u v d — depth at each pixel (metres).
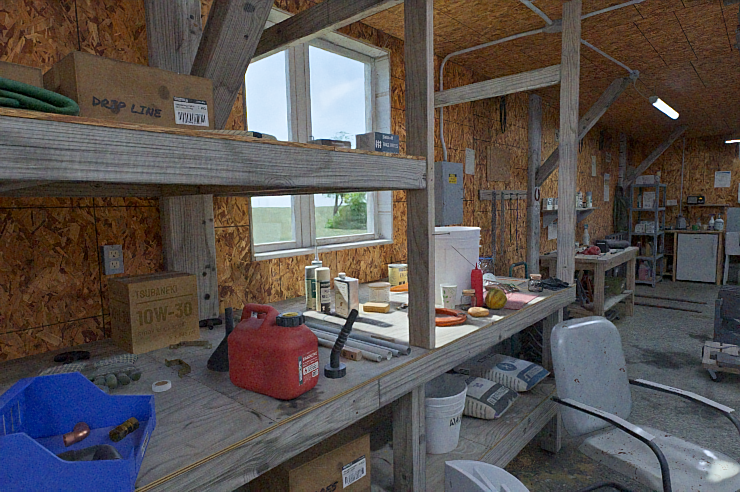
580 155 5.785
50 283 1.536
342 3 1.572
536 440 2.734
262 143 0.943
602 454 1.870
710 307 5.932
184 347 1.536
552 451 2.601
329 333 1.592
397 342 1.536
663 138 8.088
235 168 0.894
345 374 1.252
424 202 1.412
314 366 1.143
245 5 1.422
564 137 2.476
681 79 4.068
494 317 1.839
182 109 1.265
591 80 4.012
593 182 6.277
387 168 1.252
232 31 1.462
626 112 5.549
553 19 2.640
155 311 1.508
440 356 1.490
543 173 4.476
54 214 1.535
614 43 3.078
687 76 3.973
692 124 6.616
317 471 1.375
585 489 2.234
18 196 1.379
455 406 1.770
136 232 1.736
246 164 0.912
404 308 2.015
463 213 3.616
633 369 3.838
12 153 0.632
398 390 1.322
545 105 4.809
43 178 0.659
